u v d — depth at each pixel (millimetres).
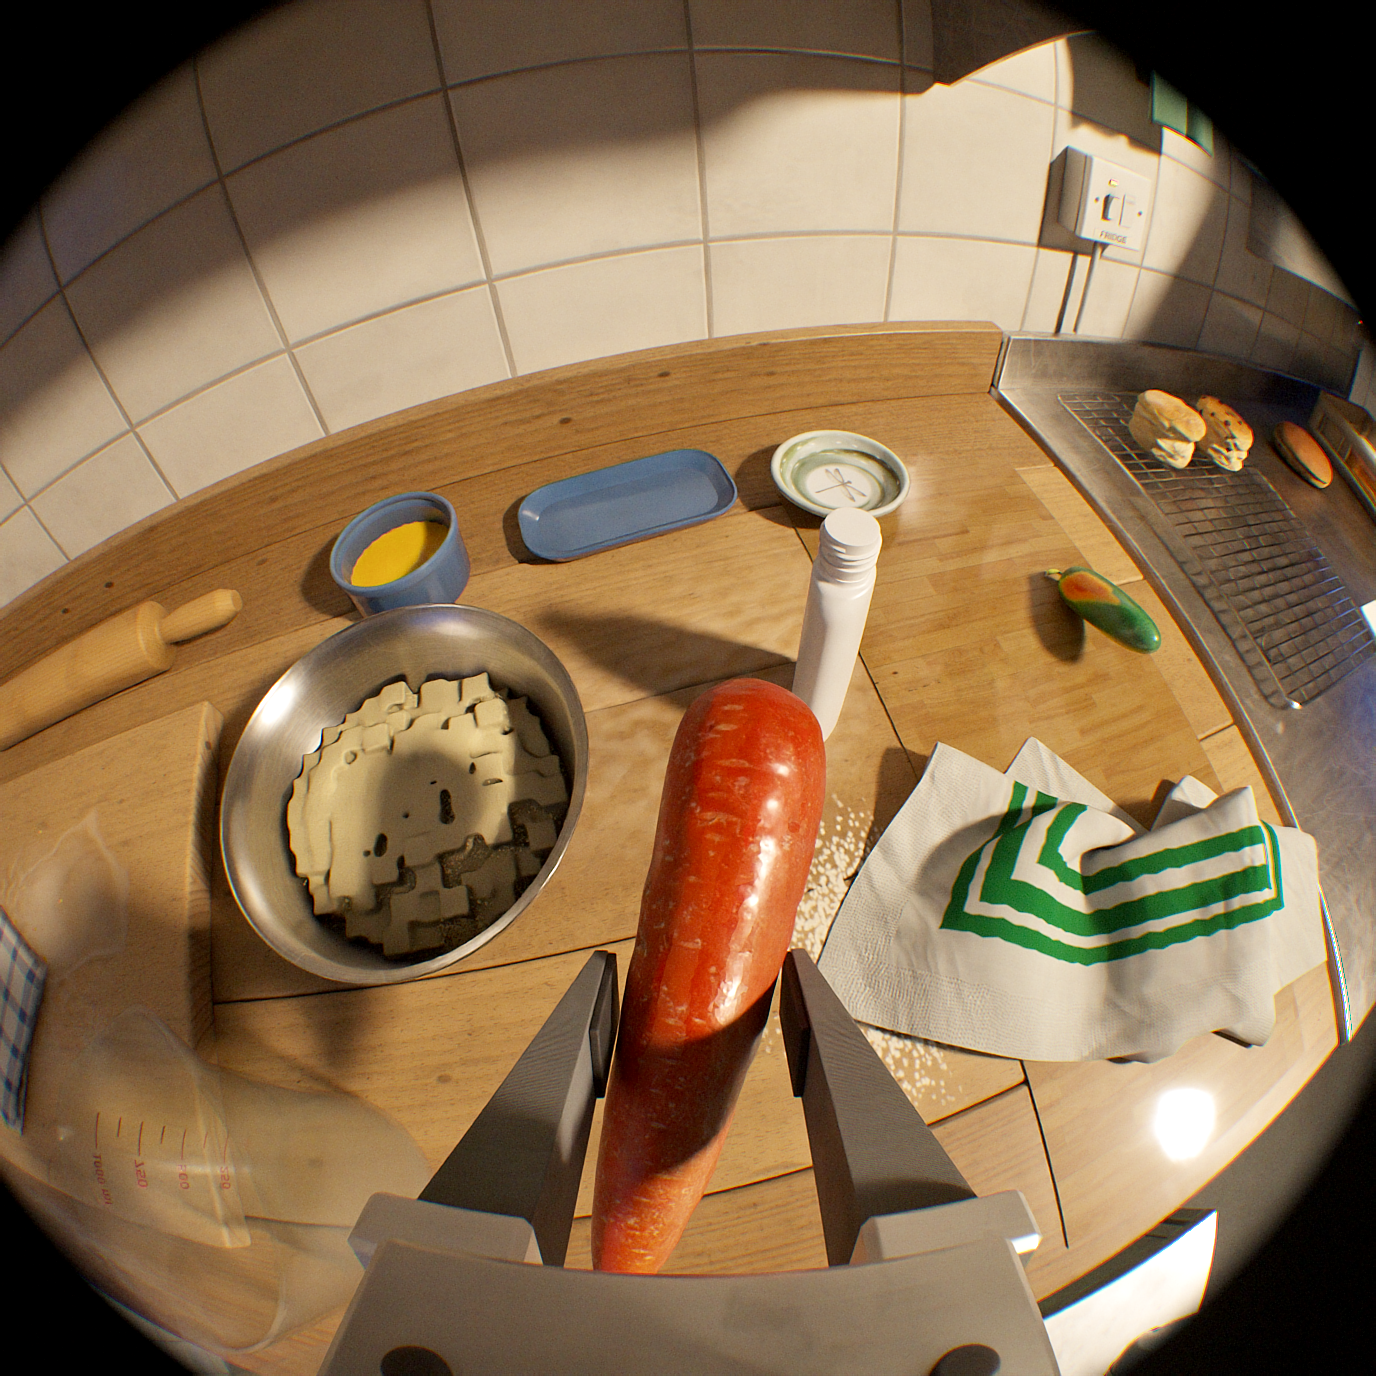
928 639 368
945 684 351
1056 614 370
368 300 352
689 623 389
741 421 492
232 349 341
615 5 209
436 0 176
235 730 379
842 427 481
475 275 361
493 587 418
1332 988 217
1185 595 373
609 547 414
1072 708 335
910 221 373
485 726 305
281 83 191
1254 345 466
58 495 359
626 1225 115
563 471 475
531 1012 281
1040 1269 183
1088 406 498
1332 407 426
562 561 416
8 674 453
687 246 376
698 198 345
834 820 318
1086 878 280
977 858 275
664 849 145
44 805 333
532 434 463
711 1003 126
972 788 303
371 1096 260
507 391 426
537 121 277
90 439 339
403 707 326
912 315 449
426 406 427
